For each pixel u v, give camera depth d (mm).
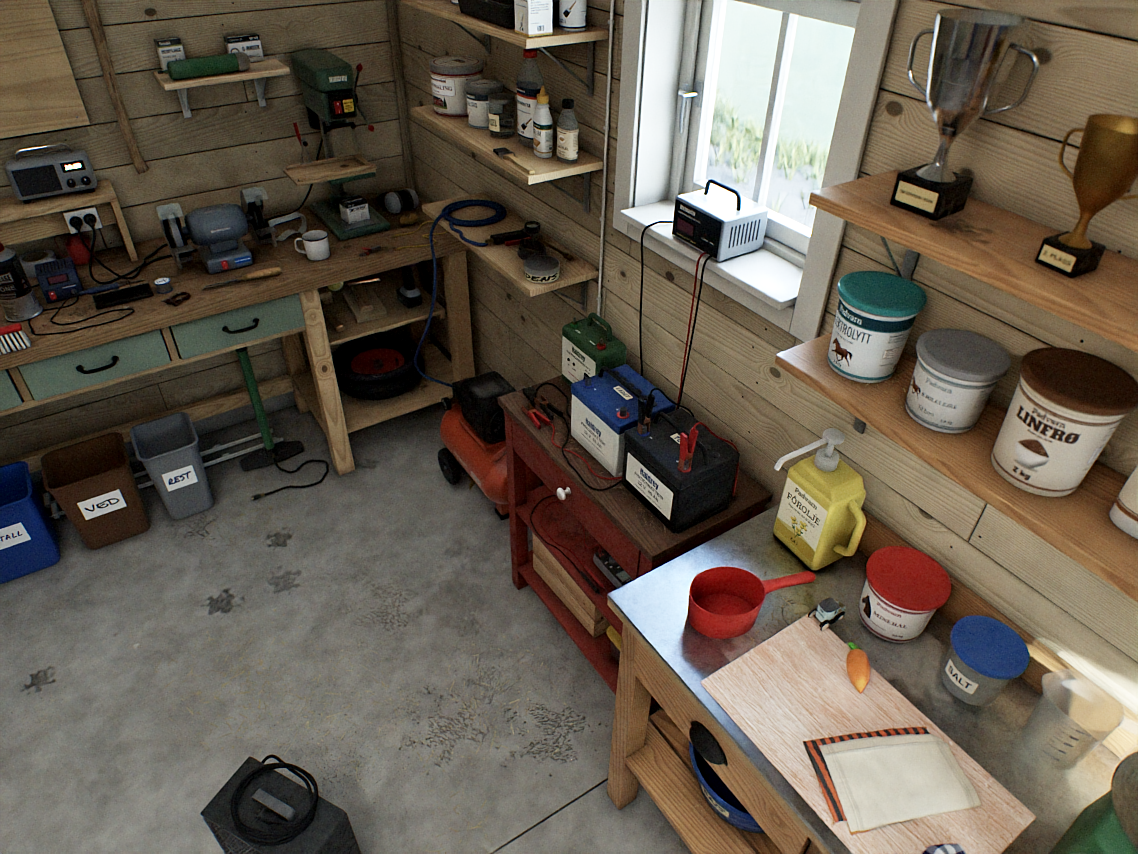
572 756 2163
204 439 3255
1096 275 994
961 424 1206
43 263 2392
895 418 1251
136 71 2461
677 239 1811
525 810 2038
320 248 2601
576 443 2020
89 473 2777
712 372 1932
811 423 1692
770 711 1350
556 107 2128
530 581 2517
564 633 2499
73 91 2365
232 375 3215
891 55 1246
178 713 2239
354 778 2097
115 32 2370
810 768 1267
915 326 1382
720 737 1387
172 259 2621
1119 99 993
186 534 2814
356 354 3276
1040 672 1368
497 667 2392
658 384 2157
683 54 1792
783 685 1393
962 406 1181
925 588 1418
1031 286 964
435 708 2274
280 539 2805
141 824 1980
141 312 2329
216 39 2536
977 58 985
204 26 2497
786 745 1299
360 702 2284
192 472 2782
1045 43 1046
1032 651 1368
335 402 2889
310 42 2704
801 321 1592
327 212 2892
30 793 2034
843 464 1543
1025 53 976
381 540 2812
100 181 2553
